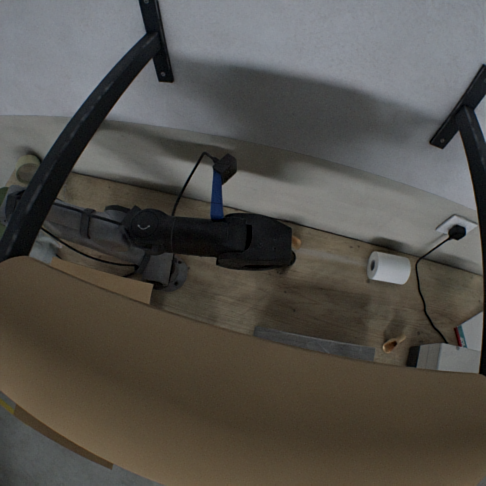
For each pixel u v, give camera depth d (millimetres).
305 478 107
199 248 445
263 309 710
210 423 120
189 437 116
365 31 272
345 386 141
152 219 444
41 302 151
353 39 289
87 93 501
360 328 687
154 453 114
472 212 501
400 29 250
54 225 467
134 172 782
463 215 523
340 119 425
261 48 344
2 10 271
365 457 110
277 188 670
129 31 349
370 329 685
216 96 453
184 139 587
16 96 532
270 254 435
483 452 98
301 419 123
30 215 224
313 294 725
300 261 761
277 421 122
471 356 497
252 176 653
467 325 667
